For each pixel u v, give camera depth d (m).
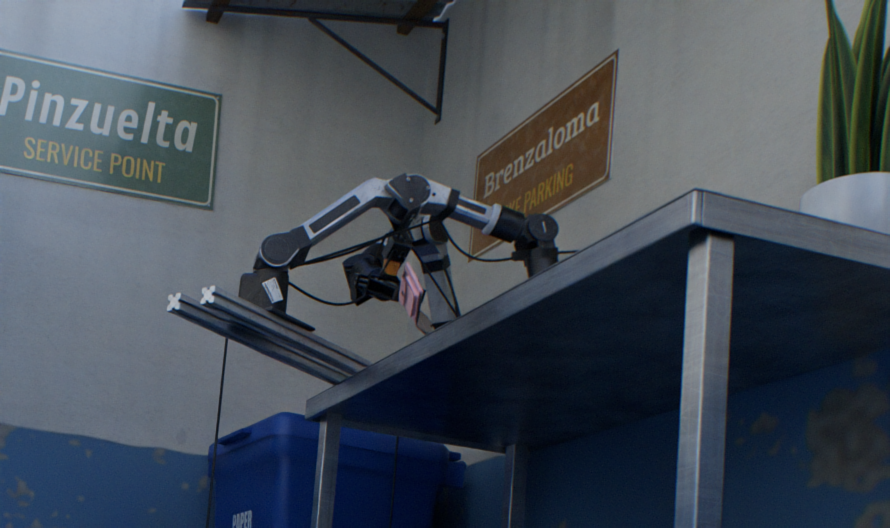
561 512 2.457
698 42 2.225
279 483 2.649
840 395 1.771
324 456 2.415
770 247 1.382
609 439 2.328
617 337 1.762
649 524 2.170
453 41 3.308
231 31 3.306
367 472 2.704
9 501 3.013
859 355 1.724
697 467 1.290
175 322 3.177
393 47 3.433
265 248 2.056
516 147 2.857
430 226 2.428
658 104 2.322
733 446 1.982
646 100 2.364
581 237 2.528
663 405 2.104
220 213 3.242
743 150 2.060
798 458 1.836
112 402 3.110
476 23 3.179
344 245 3.328
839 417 1.767
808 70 1.931
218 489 3.003
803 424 1.835
